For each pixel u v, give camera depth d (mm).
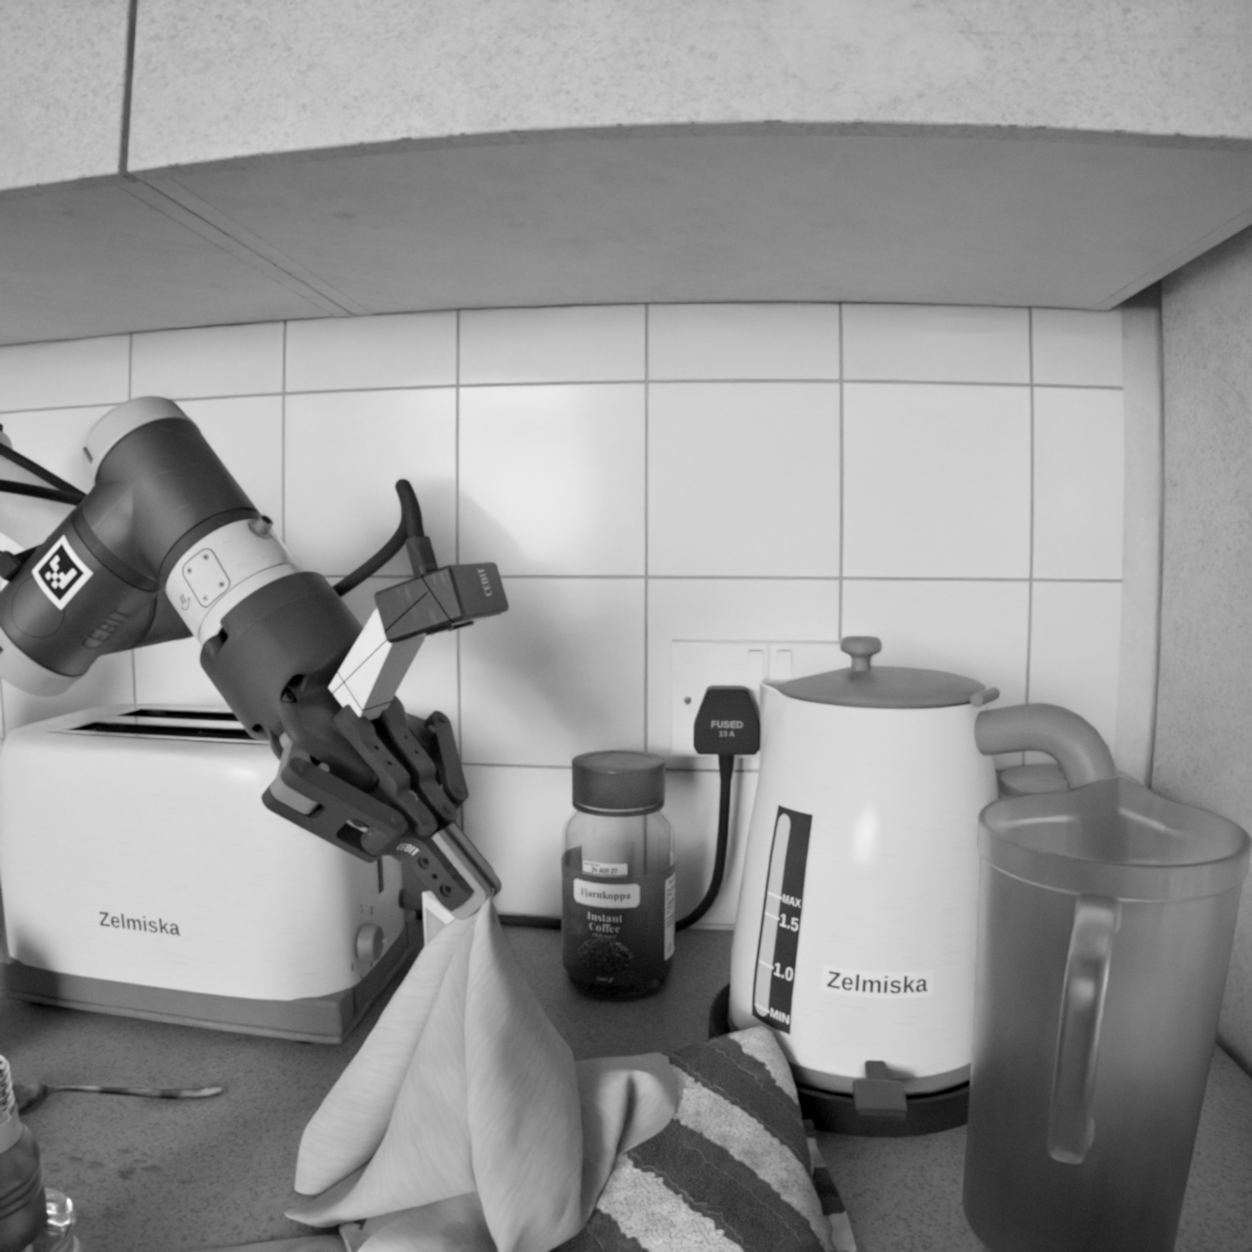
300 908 529
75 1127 434
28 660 443
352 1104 405
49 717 785
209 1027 536
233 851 523
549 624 735
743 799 730
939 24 374
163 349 752
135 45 409
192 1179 402
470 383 729
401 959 646
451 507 737
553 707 739
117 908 533
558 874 748
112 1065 496
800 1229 344
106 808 530
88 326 716
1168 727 642
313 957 532
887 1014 454
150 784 527
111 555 440
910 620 709
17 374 767
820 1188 403
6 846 546
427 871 409
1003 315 687
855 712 472
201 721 612
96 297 633
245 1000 532
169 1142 429
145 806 527
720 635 723
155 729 598
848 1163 428
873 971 456
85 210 463
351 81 400
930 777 463
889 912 456
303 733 397
